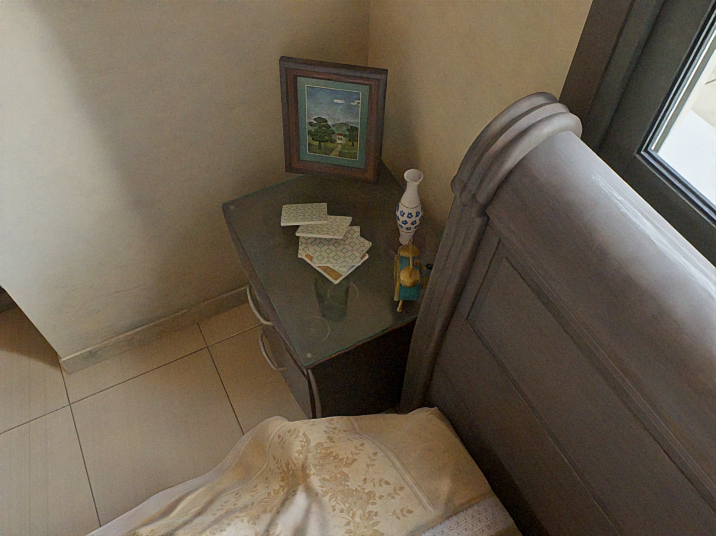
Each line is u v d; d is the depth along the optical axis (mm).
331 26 1303
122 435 1652
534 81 912
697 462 633
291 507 954
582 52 790
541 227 758
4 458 1612
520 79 940
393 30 1253
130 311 1688
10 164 1191
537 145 776
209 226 1584
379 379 1429
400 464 973
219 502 1063
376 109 1233
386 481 955
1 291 1711
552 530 976
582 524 892
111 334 1723
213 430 1663
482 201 822
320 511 926
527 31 885
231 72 1271
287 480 1019
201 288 1760
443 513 920
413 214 1206
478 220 858
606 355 707
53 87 1117
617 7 714
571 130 788
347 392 1397
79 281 1511
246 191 1552
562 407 844
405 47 1234
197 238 1596
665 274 658
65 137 1203
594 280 705
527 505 1026
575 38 805
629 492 772
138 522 1143
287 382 1595
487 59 998
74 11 1037
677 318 640
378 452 991
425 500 931
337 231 1265
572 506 901
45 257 1404
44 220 1326
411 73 1252
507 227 809
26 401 1706
